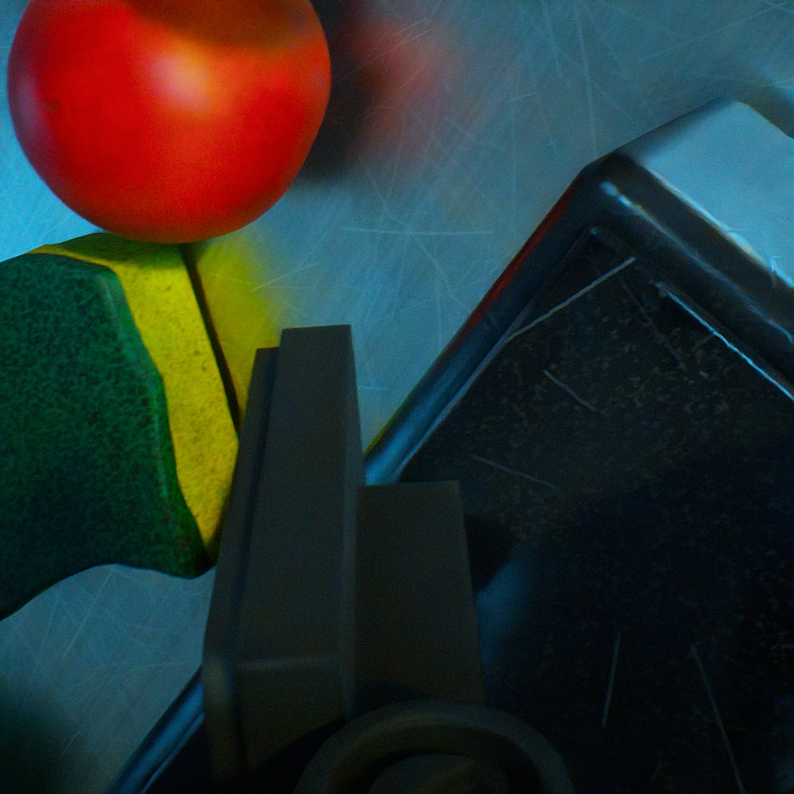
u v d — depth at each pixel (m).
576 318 0.147
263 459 0.079
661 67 0.213
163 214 0.217
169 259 0.263
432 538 0.083
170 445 0.249
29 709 0.318
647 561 0.148
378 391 0.251
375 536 0.084
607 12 0.216
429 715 0.061
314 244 0.252
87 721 0.309
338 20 0.241
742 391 0.139
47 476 0.265
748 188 0.162
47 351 0.256
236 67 0.209
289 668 0.061
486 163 0.231
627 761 0.154
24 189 0.287
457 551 0.082
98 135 0.209
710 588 0.145
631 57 0.215
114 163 0.210
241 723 0.062
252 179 0.218
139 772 0.203
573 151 0.223
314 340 0.094
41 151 0.217
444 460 0.159
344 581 0.069
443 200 0.237
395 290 0.245
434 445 0.159
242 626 0.064
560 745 0.158
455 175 0.235
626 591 0.150
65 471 0.262
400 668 0.072
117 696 0.302
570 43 0.220
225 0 0.211
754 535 0.141
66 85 0.208
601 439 0.148
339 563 0.068
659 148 0.157
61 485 0.263
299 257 0.255
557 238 0.152
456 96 0.232
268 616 0.064
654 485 0.146
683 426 0.143
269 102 0.213
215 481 0.258
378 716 0.061
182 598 0.286
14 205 0.289
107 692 0.303
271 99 0.213
